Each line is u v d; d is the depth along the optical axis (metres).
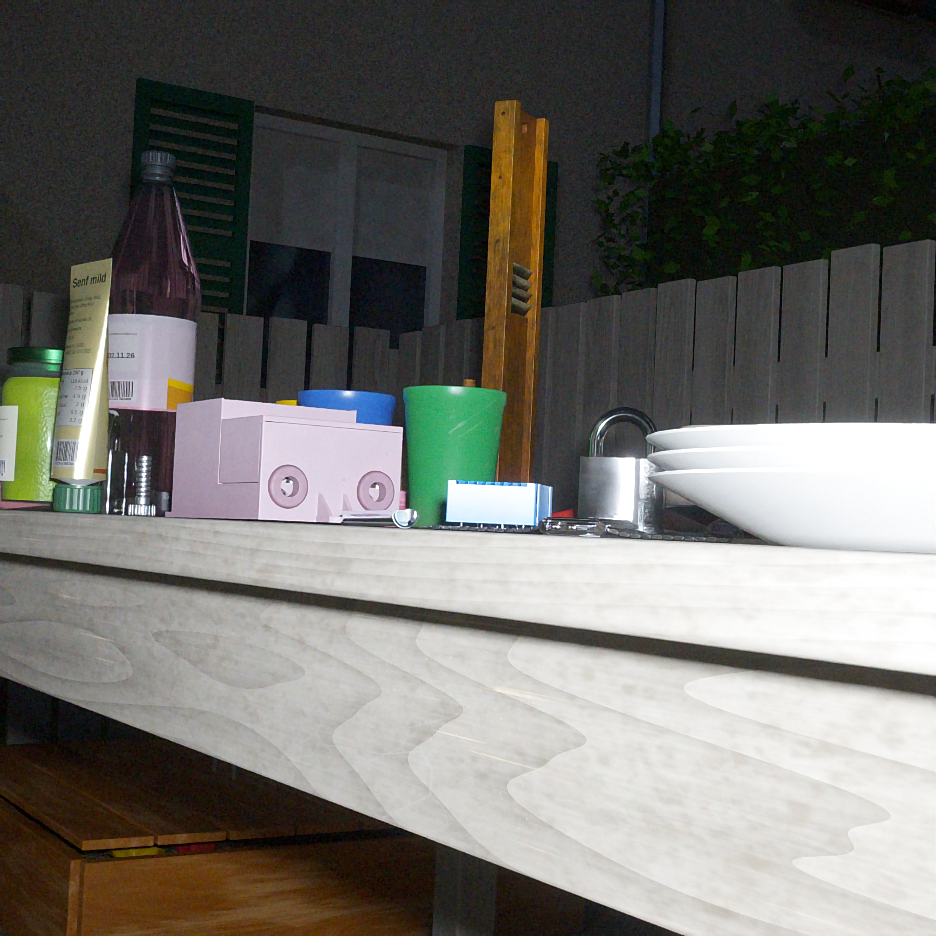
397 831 3.154
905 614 0.249
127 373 1.316
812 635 0.266
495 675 0.410
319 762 0.493
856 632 0.257
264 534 0.457
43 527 0.642
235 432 0.762
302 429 0.747
